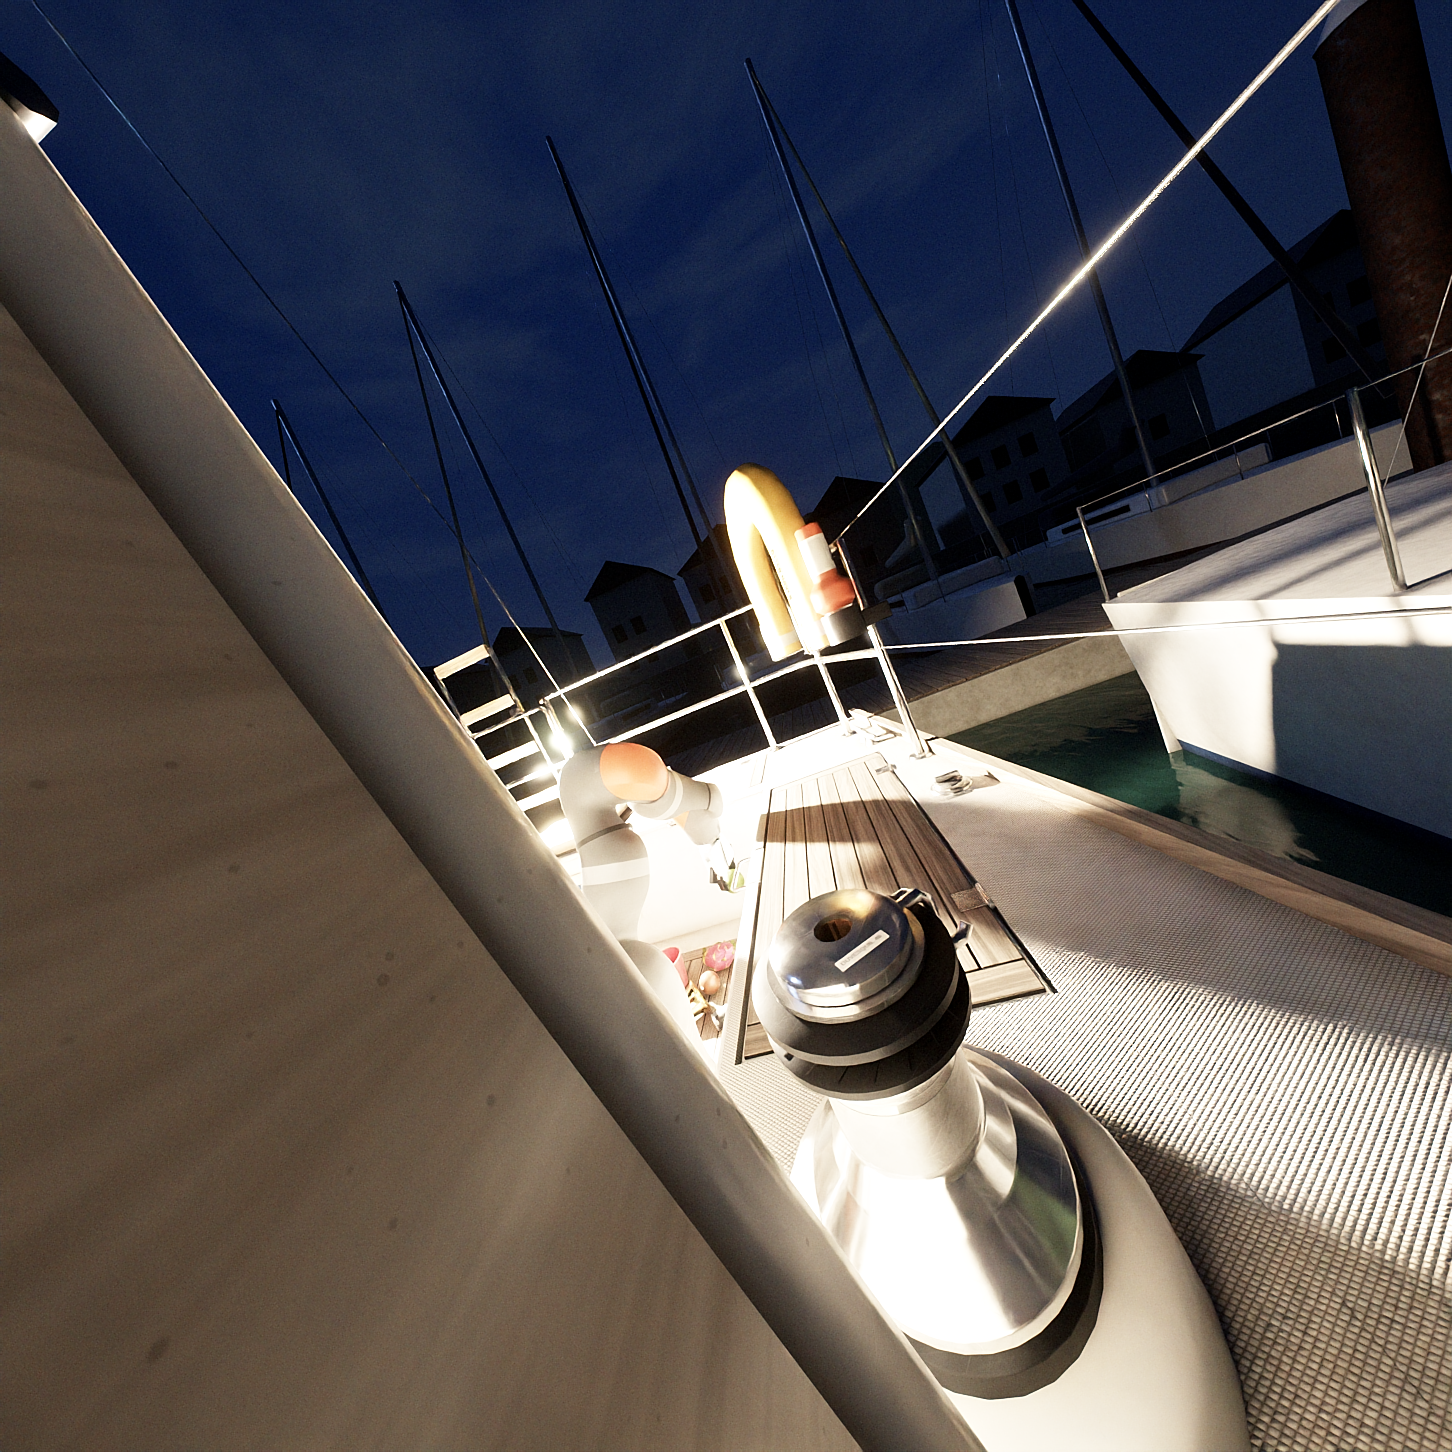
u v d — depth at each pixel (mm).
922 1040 231
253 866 52
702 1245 72
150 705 52
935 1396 97
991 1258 228
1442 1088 291
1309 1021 350
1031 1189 246
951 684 4615
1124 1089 356
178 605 60
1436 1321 221
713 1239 78
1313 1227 261
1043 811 742
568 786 926
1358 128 3260
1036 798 785
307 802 60
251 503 77
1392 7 3032
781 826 1117
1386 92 3133
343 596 82
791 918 302
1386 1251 245
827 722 5208
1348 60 3194
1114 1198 262
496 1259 50
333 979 52
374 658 80
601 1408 51
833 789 1211
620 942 876
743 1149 89
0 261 67
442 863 73
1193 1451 193
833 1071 235
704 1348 64
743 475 1216
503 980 69
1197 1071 348
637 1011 86
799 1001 250
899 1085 218
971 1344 217
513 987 70
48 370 63
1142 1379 207
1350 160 3350
